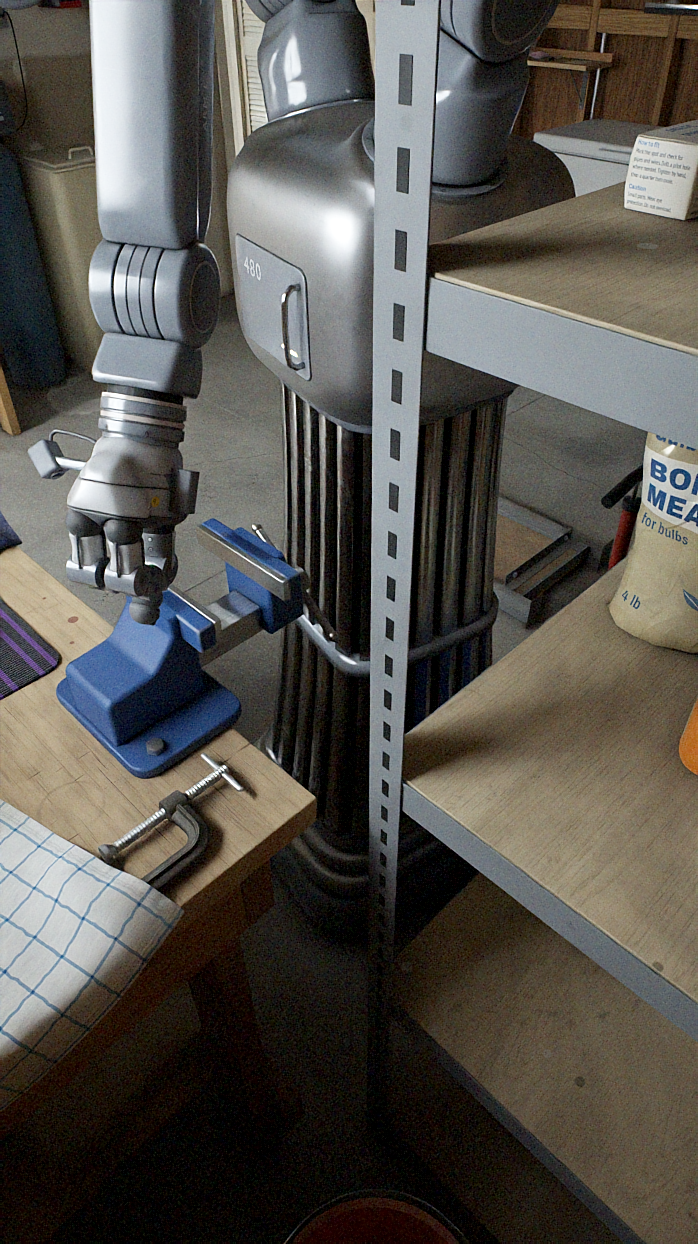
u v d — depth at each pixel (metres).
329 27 0.906
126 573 0.556
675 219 0.497
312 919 1.550
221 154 3.979
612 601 0.853
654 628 0.807
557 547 2.463
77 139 3.466
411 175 0.398
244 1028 0.993
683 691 0.777
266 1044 1.436
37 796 0.748
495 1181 1.191
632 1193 0.823
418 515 1.139
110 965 0.626
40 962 0.626
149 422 0.549
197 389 0.580
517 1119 0.877
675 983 0.563
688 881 0.623
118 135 0.492
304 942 1.581
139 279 0.524
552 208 0.518
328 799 1.452
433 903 1.642
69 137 3.440
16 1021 0.590
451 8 0.691
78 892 0.649
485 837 0.655
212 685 0.836
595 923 0.598
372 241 0.812
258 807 0.737
